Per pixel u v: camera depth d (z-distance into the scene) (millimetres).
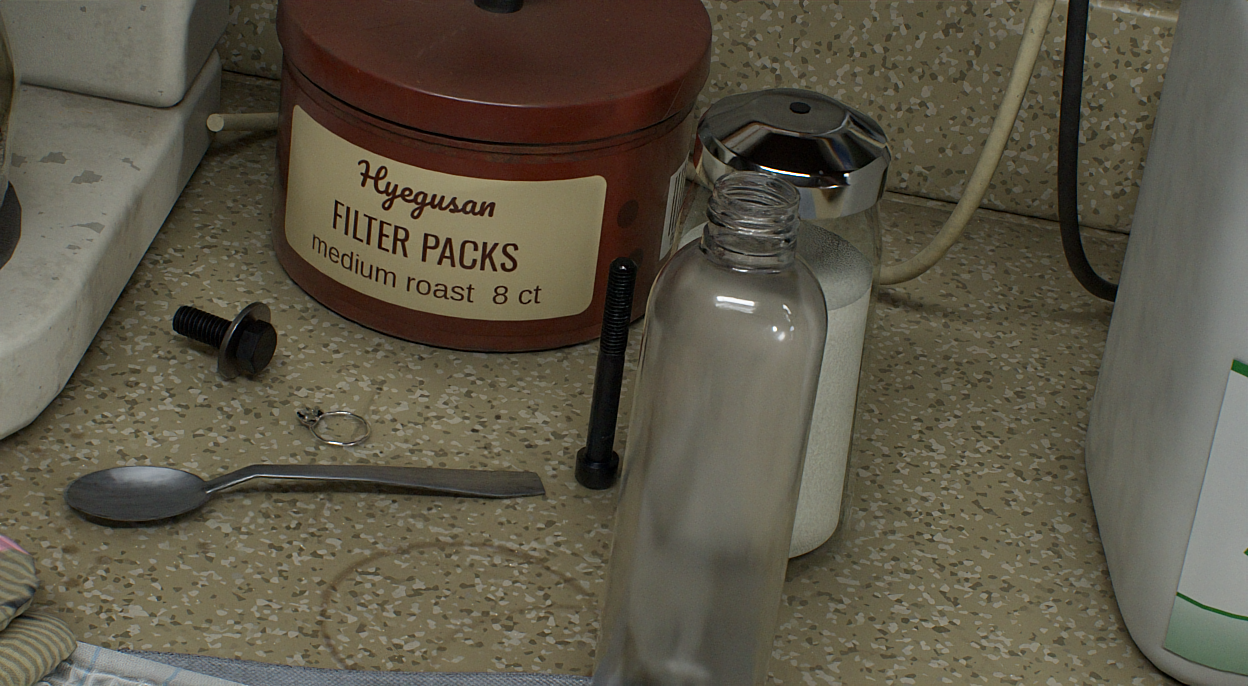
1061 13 1138
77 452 987
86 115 1079
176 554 949
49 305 981
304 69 1038
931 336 1101
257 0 1186
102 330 1046
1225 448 906
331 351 1051
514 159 1023
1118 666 955
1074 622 971
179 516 965
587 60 1041
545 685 914
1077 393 1081
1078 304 1131
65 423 999
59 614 919
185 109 1096
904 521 1006
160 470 974
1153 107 1149
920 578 981
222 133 1165
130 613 923
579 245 1046
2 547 907
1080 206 1172
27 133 1065
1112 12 1135
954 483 1027
